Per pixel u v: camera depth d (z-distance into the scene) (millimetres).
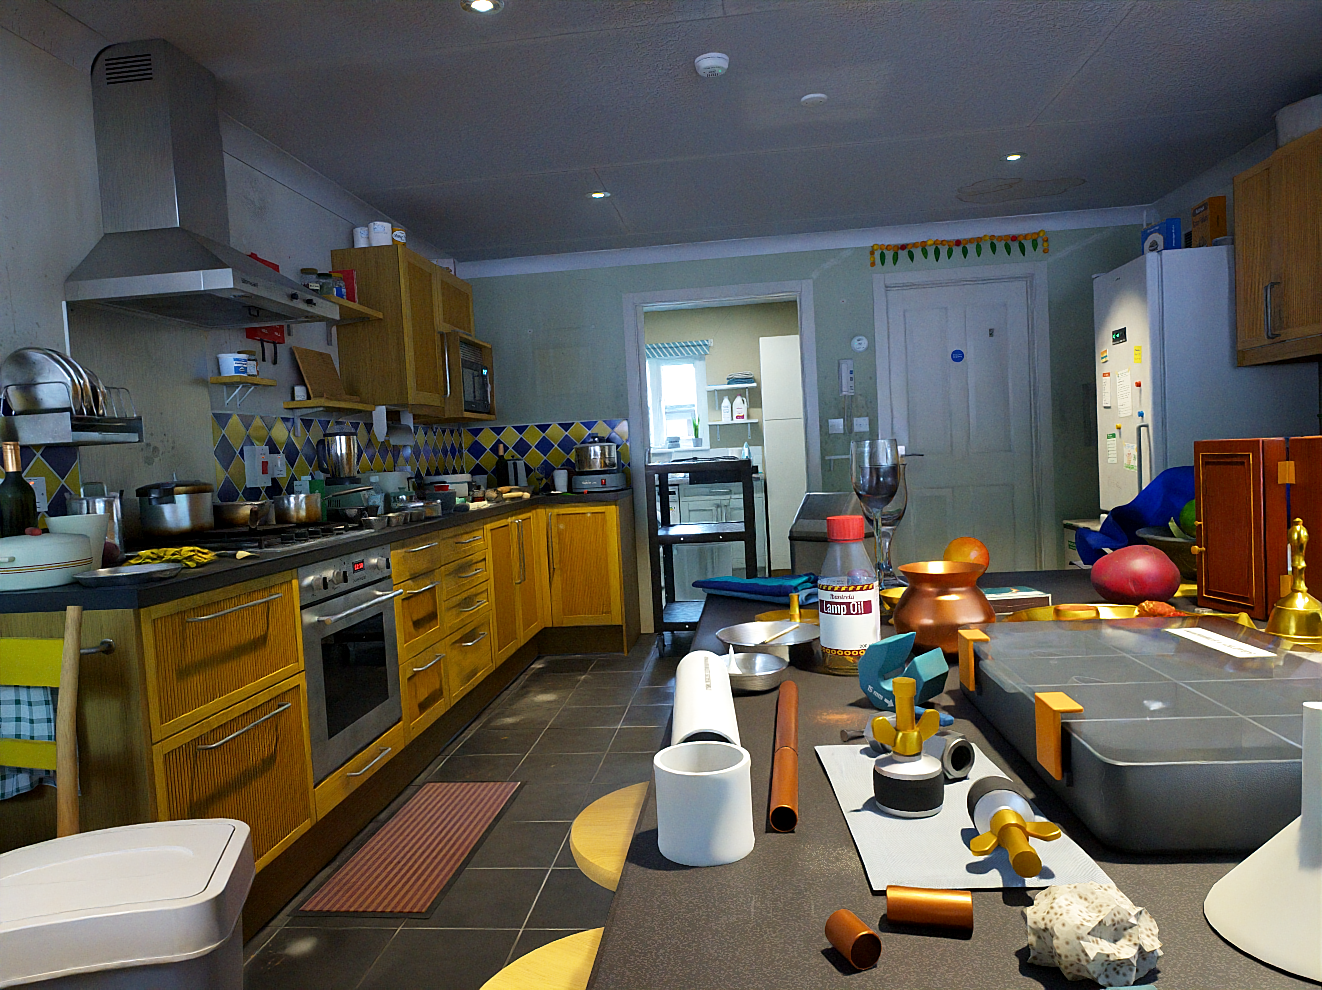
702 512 7141
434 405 4157
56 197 2345
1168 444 3718
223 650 1981
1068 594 1092
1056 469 5142
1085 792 441
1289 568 1158
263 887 2178
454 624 3478
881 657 659
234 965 1241
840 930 345
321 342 3766
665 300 5327
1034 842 430
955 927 359
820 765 558
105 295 2332
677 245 5242
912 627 789
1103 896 331
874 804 486
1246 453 891
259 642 2125
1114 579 971
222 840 1265
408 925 2136
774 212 4654
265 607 2162
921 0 2491
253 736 2082
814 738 610
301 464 3532
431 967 1952
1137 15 2655
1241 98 3387
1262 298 3383
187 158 2535
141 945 1060
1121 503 4067
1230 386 3677
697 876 421
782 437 7041
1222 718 475
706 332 7624
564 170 3786
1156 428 3721
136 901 1080
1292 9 2673
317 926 2156
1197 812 409
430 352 4149
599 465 4950
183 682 1841
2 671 1613
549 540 4887
